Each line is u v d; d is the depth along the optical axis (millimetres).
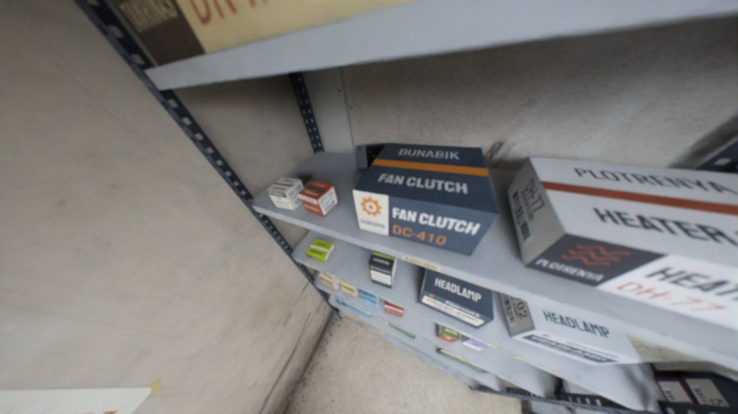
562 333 402
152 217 425
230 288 650
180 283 505
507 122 508
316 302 1299
